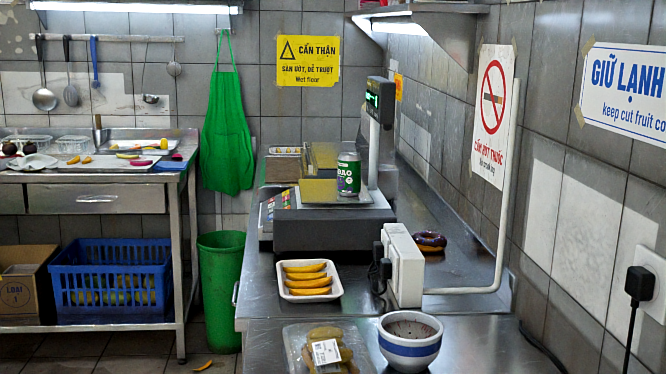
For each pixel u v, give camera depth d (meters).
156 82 2.934
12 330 2.569
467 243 1.619
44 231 3.075
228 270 2.643
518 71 1.302
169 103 2.965
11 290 2.613
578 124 1.042
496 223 1.435
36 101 2.909
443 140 1.893
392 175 2.074
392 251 1.357
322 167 2.054
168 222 3.119
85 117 2.948
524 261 1.272
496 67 1.424
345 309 1.315
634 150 0.879
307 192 1.731
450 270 1.538
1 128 2.909
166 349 2.803
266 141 3.055
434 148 2.003
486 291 1.346
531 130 1.236
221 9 2.795
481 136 1.530
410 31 1.993
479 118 1.545
